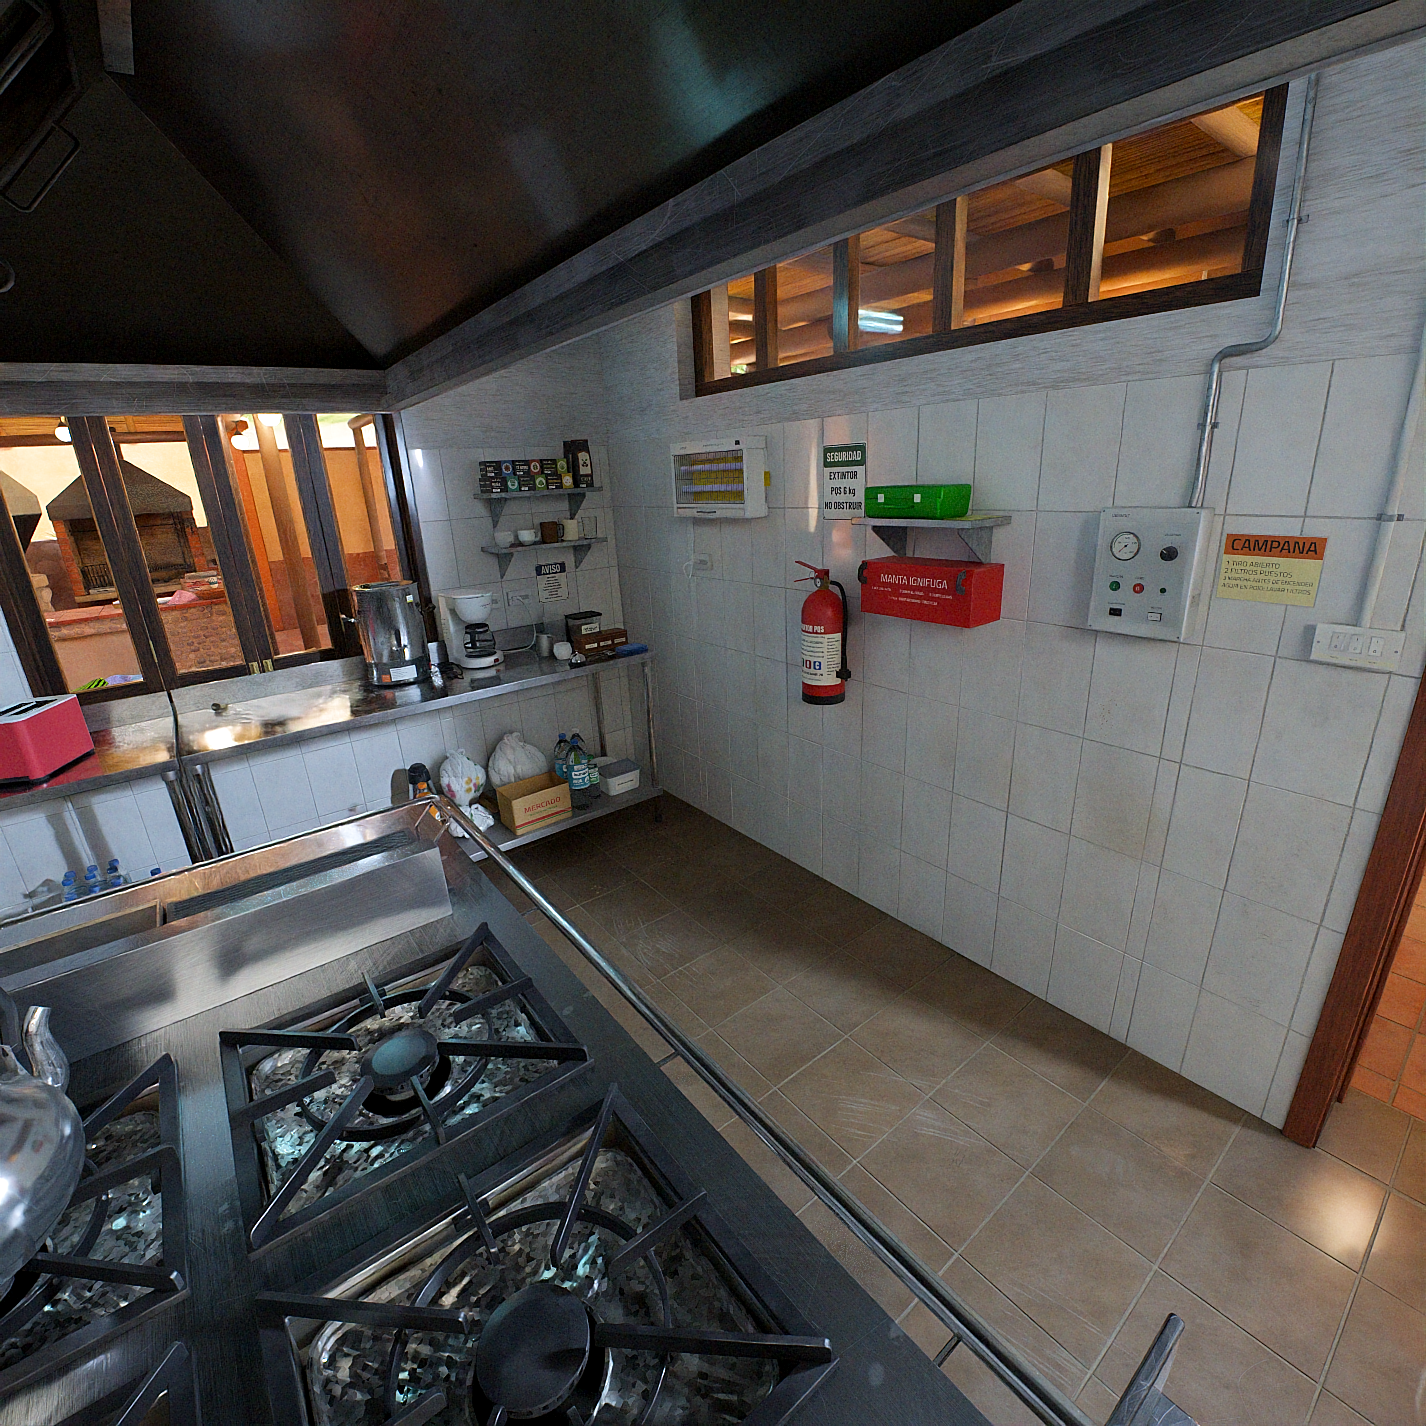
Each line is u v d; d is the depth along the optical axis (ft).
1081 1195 5.285
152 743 7.591
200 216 3.572
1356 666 4.629
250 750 7.524
